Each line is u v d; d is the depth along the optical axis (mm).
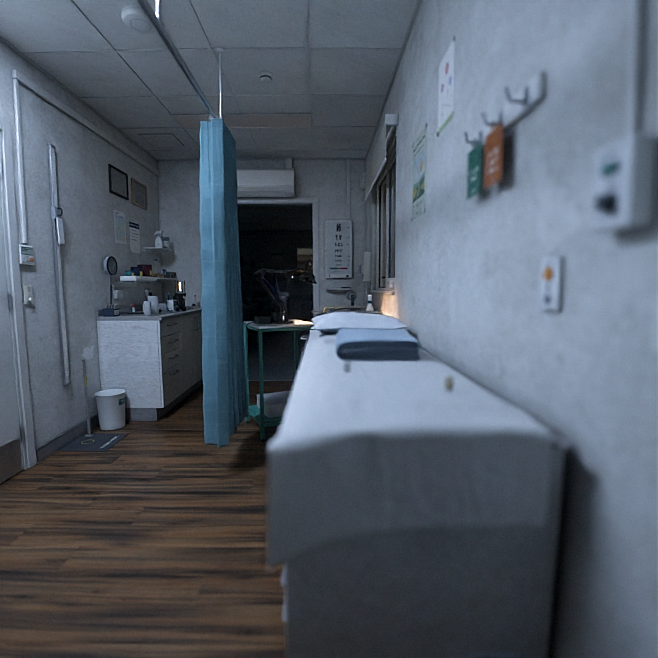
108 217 3418
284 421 879
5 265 2282
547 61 873
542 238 912
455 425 751
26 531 1791
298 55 2453
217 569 1565
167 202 4496
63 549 1671
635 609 626
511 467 745
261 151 4228
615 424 681
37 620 1297
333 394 946
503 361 1117
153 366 3278
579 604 770
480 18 1237
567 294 819
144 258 4133
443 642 835
